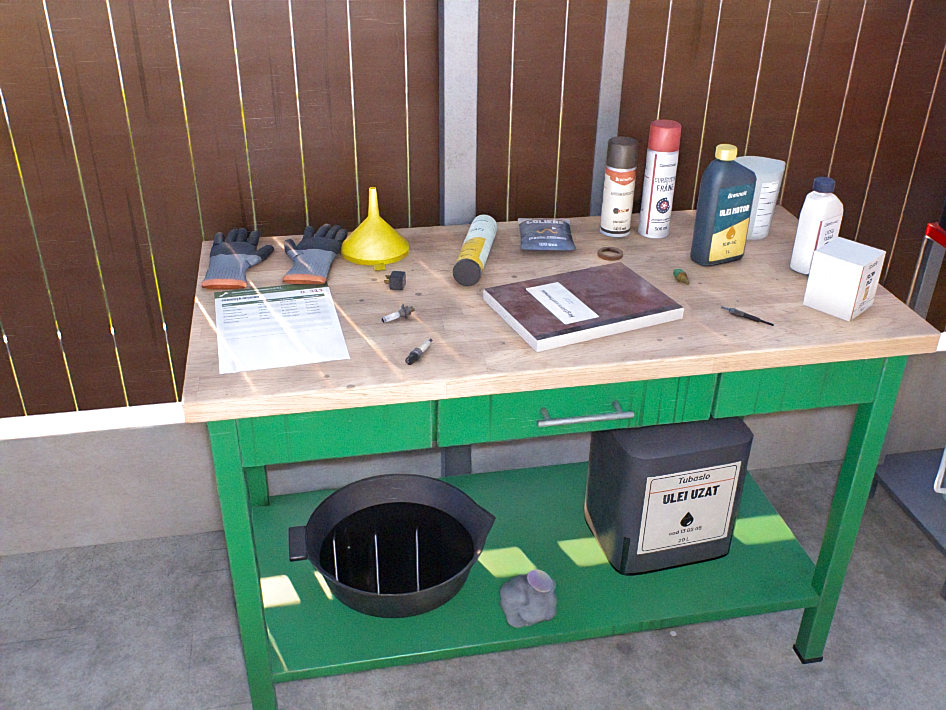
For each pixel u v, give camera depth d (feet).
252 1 6.118
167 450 7.593
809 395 5.658
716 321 5.553
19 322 6.913
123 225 6.697
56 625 7.167
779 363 5.346
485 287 5.897
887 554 7.963
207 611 7.309
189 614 7.280
